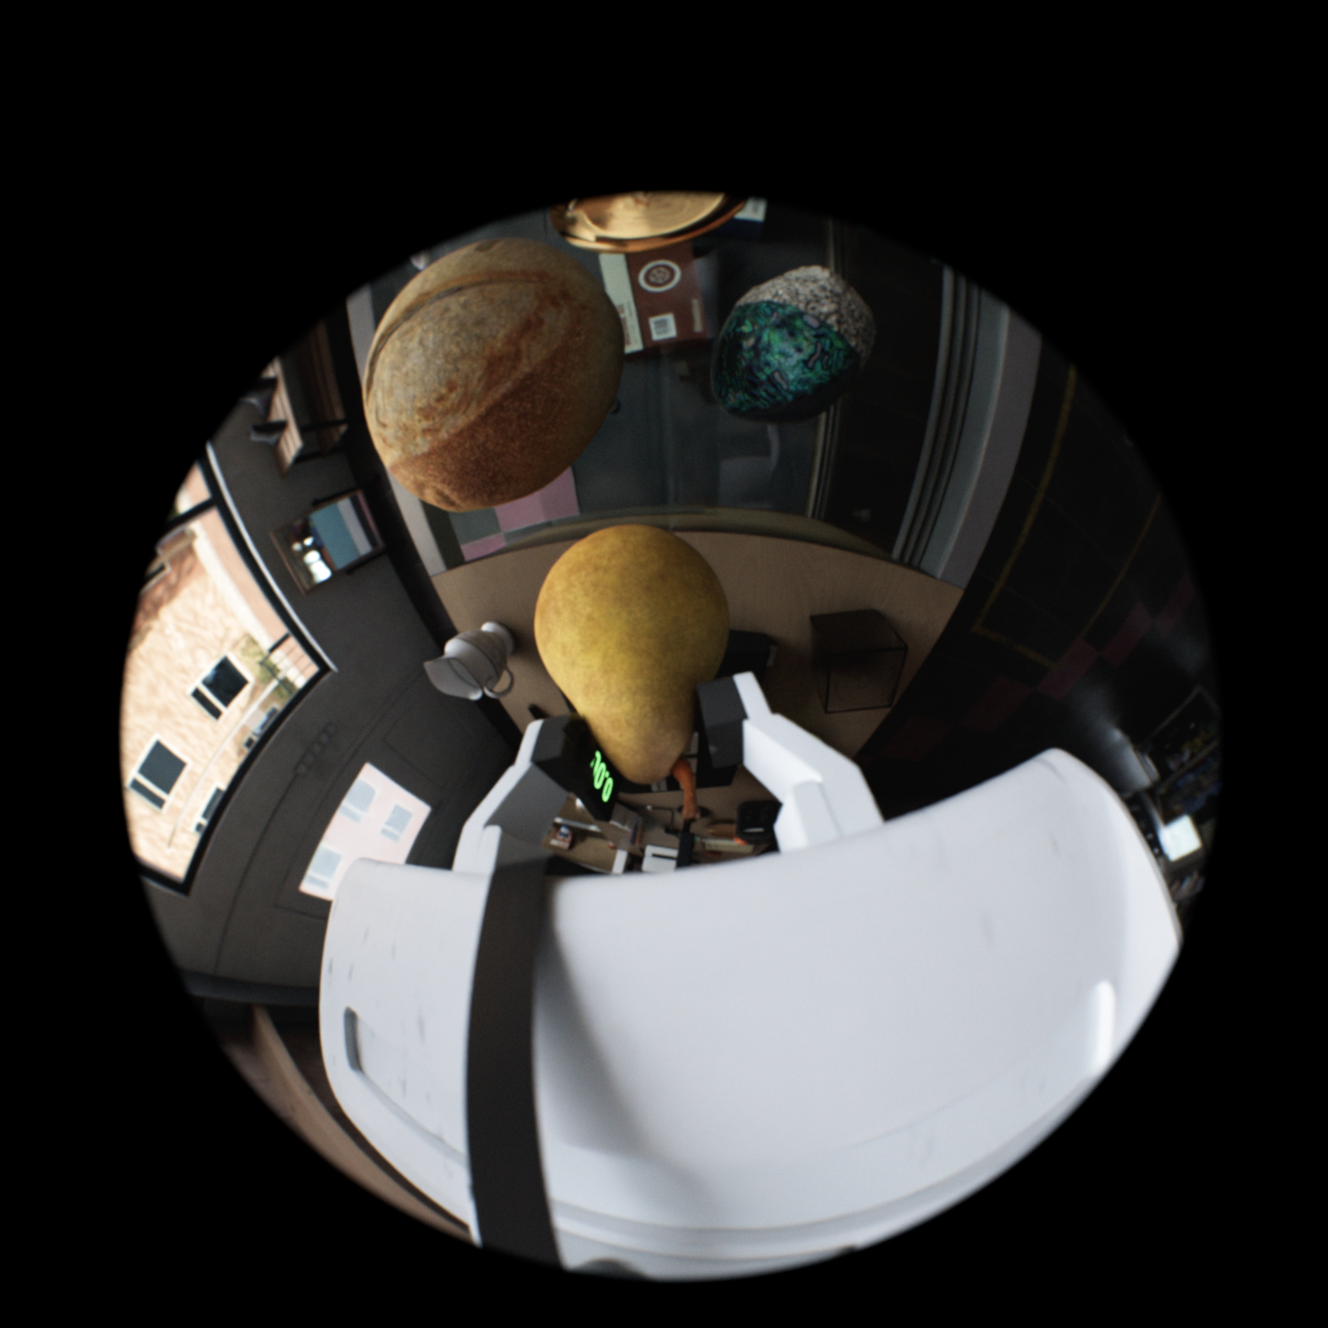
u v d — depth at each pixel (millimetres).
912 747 1613
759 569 220
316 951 479
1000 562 537
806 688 323
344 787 934
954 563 148
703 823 779
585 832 2053
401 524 811
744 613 261
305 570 453
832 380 67
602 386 86
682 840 618
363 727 1068
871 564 184
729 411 111
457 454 87
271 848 414
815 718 362
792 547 195
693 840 620
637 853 1334
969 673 1016
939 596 179
